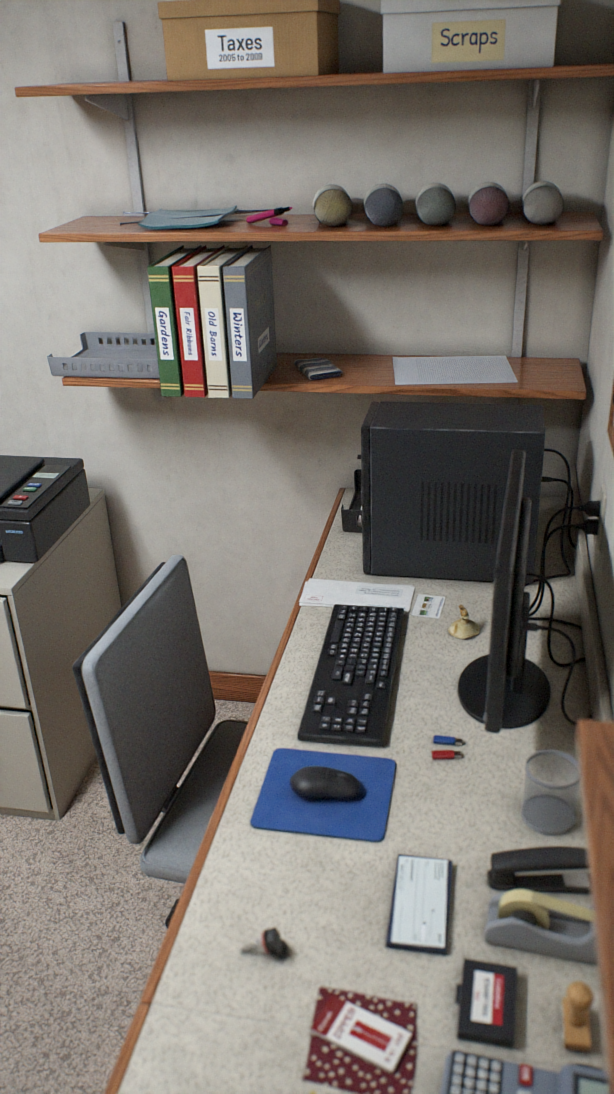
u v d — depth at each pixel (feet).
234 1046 3.718
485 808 4.832
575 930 4.060
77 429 8.729
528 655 6.033
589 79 6.645
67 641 8.303
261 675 9.630
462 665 5.961
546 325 7.486
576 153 6.877
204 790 6.408
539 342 7.558
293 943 4.140
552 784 4.826
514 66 5.989
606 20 6.463
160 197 7.597
